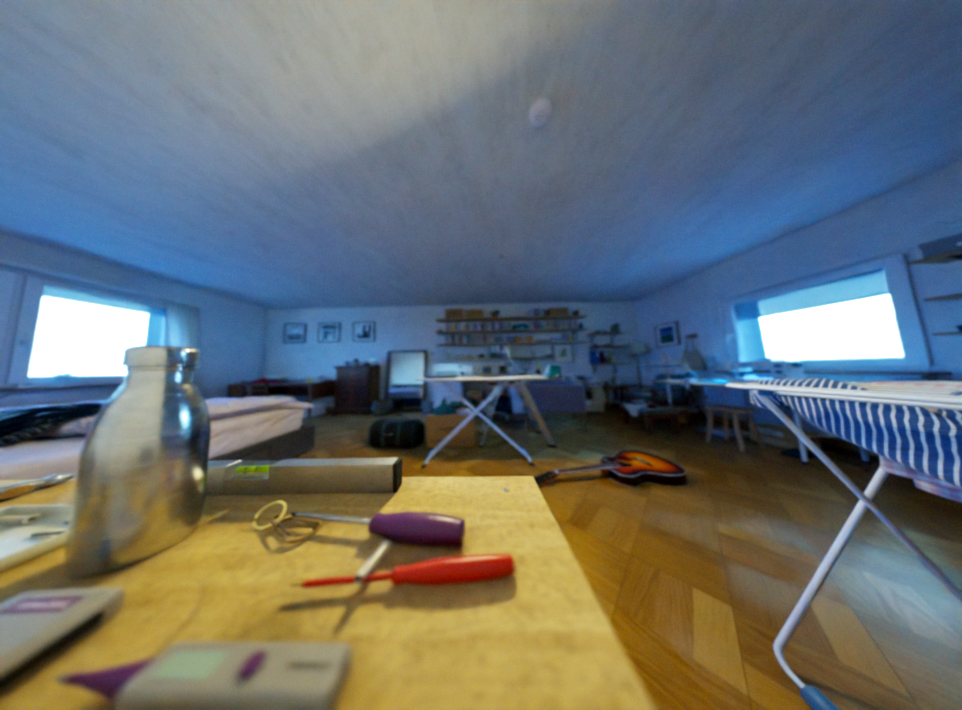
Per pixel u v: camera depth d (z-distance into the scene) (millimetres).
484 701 103
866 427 434
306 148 1189
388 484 279
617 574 742
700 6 740
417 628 132
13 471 709
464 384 3979
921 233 1450
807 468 1465
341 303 3925
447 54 843
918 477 485
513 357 3735
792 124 1111
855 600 648
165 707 96
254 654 110
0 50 813
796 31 800
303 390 3904
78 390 2190
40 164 1253
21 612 128
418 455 1802
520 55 849
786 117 1079
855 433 447
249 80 908
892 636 562
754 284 2323
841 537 533
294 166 1292
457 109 1022
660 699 463
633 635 573
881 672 497
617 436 2202
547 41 814
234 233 1903
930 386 478
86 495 171
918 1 738
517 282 3101
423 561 169
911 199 1480
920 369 1480
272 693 98
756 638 563
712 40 818
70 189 1424
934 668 502
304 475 280
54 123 1050
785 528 936
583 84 940
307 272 2675
